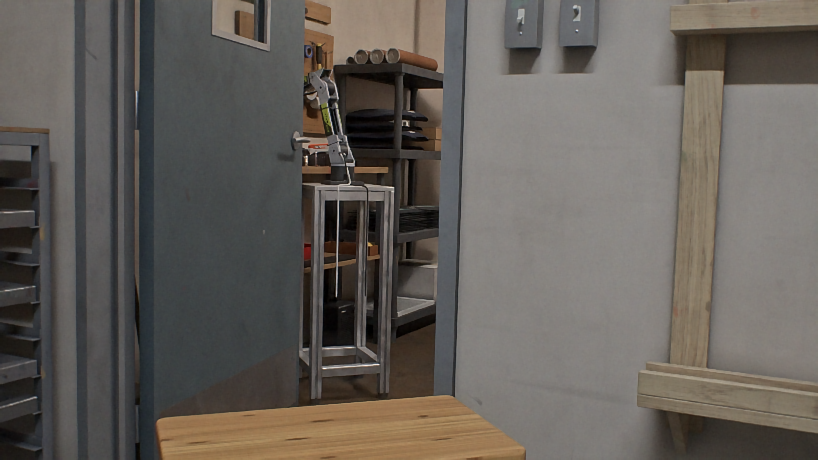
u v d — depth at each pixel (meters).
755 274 1.325
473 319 1.552
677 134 1.366
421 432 0.922
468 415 0.988
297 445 0.869
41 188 1.923
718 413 1.183
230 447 0.857
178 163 2.209
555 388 1.489
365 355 3.379
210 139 2.363
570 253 1.460
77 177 1.979
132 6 2.063
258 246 2.690
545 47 1.456
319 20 4.055
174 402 2.248
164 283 2.173
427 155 4.376
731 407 1.176
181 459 0.818
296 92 2.912
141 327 2.146
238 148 2.526
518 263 1.505
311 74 3.282
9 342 2.148
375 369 3.197
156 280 2.137
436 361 1.579
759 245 1.320
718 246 1.348
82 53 1.945
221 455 0.833
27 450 2.144
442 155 1.546
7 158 2.105
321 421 0.950
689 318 1.357
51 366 1.980
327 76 3.300
